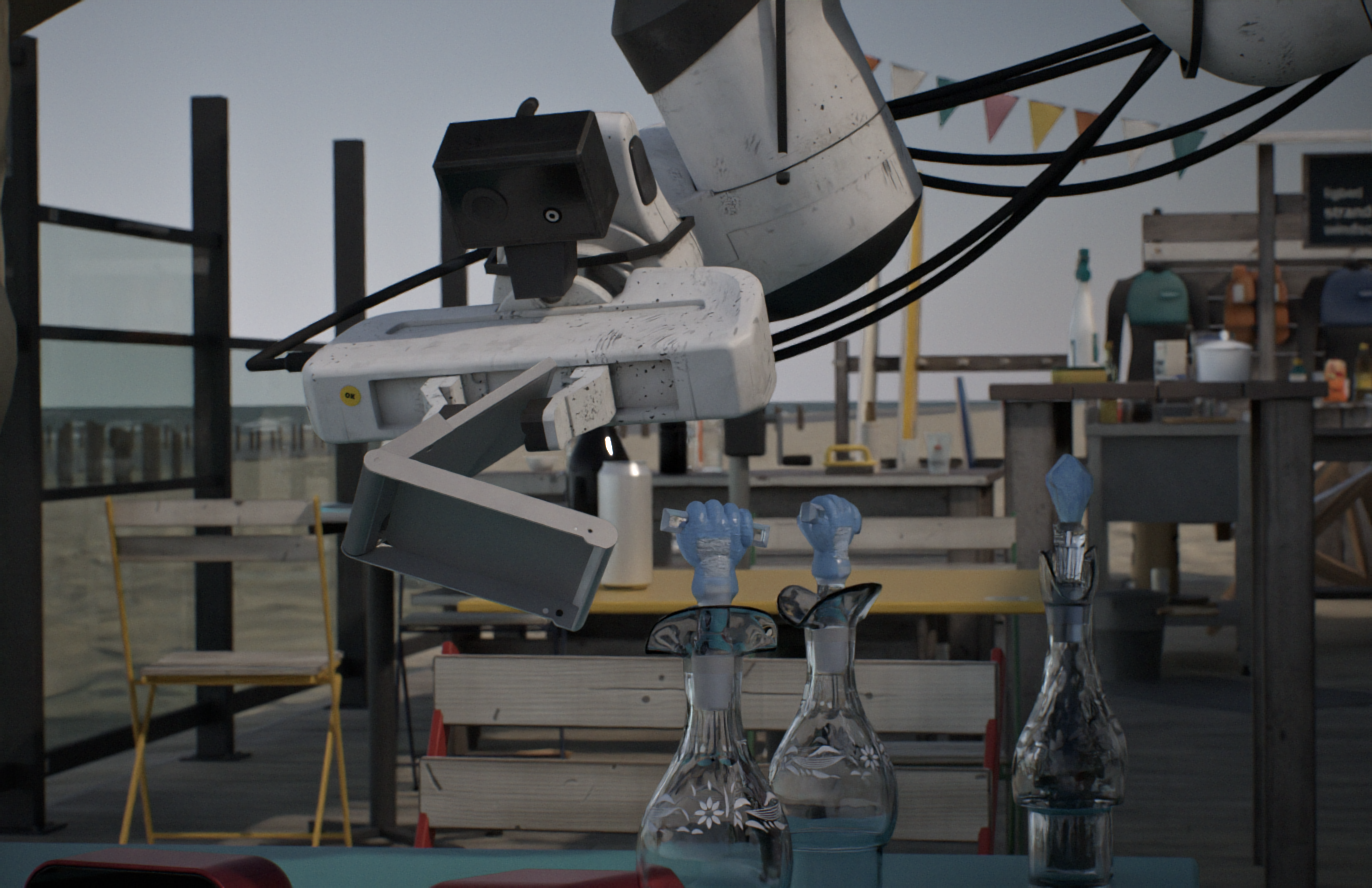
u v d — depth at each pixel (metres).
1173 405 11.956
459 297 11.802
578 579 1.300
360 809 7.749
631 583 3.962
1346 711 9.963
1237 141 1.520
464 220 1.367
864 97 1.456
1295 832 5.735
